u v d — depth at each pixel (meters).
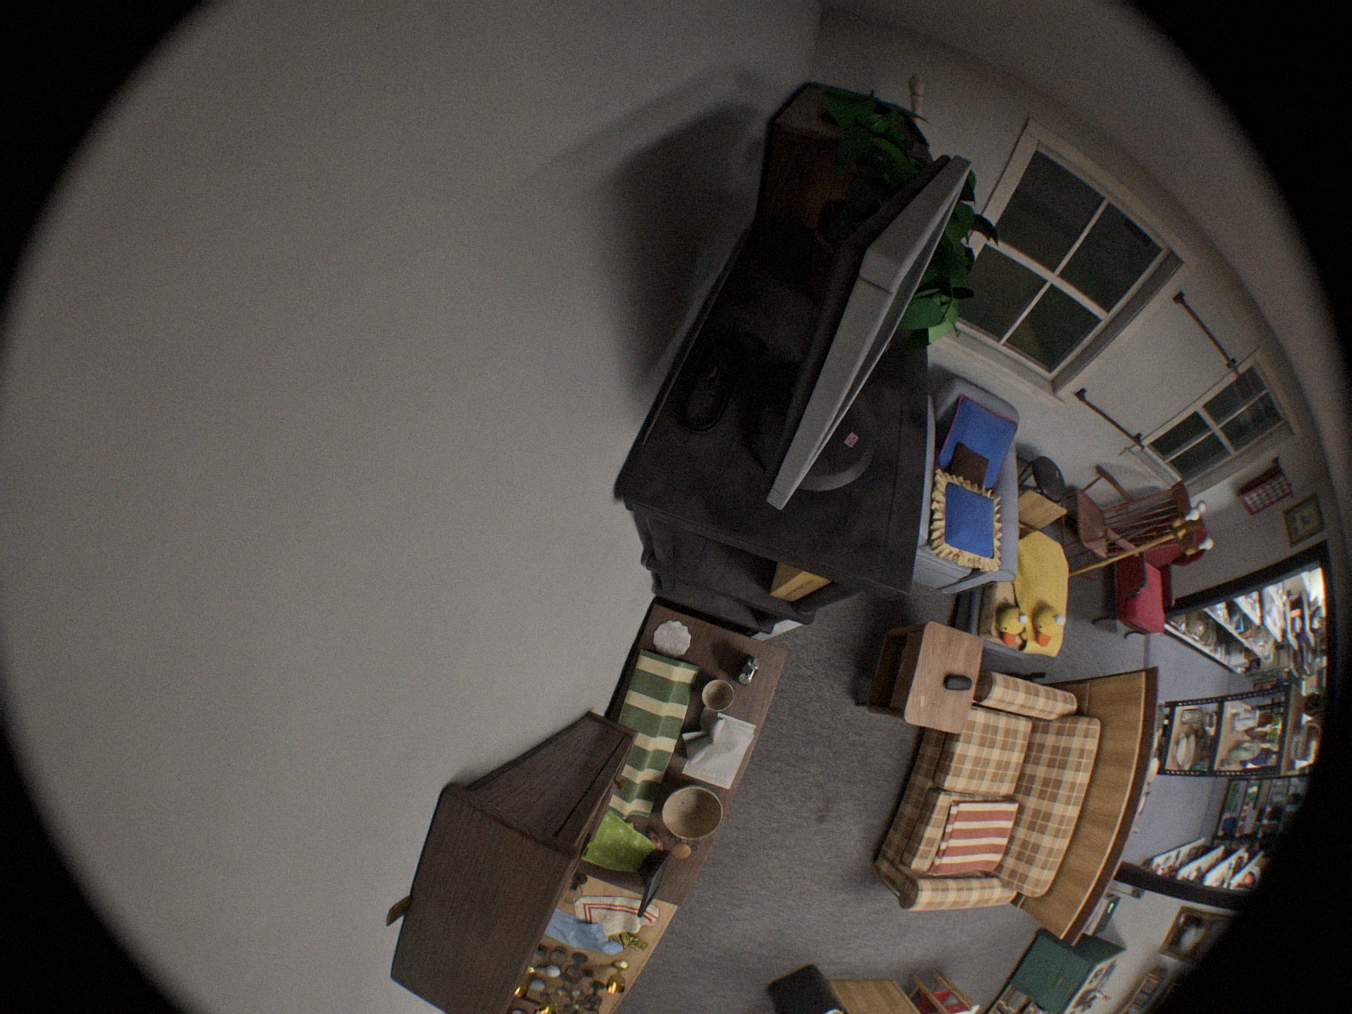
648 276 0.358
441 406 0.175
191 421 0.060
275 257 0.067
